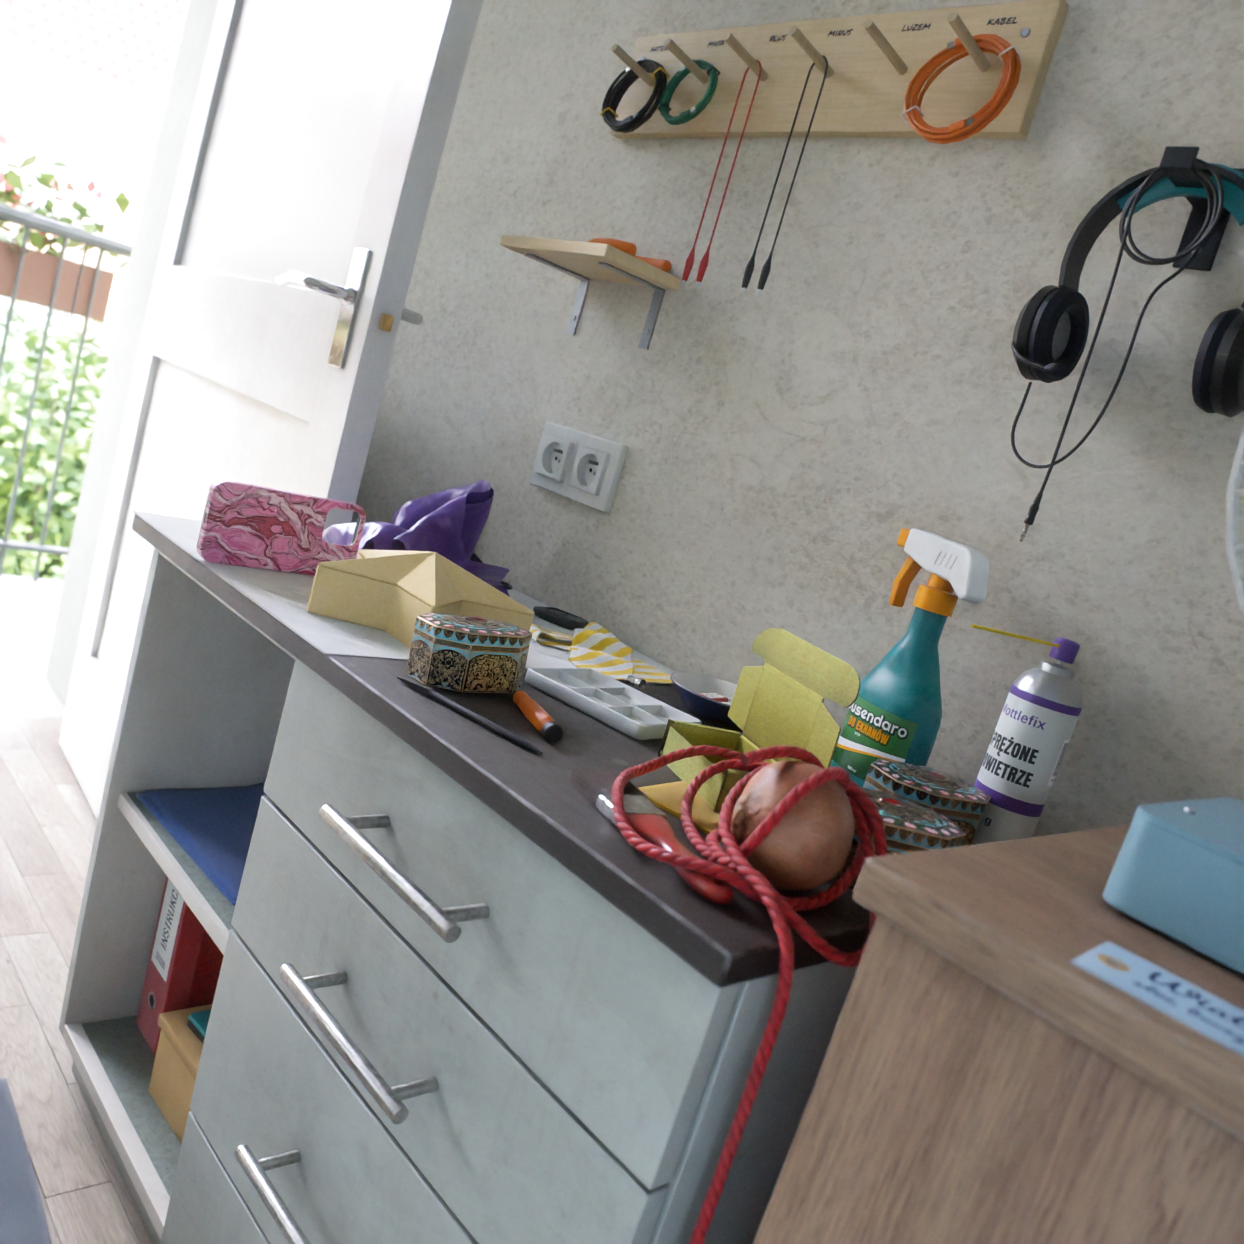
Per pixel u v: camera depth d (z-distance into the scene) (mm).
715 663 1121
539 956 627
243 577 990
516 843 651
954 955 433
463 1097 668
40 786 2003
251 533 1025
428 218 1598
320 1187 782
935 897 442
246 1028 883
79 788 2045
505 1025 644
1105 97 864
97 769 1957
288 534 1051
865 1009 471
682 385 1189
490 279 1470
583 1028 595
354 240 1332
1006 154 926
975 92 935
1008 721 795
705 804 724
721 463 1138
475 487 1234
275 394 1479
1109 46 864
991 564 908
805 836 581
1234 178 731
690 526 1162
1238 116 789
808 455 1056
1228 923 452
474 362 1482
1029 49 899
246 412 1596
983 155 943
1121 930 468
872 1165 462
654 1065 555
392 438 1622
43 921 1587
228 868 1107
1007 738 793
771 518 1083
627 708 888
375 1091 662
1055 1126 407
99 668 2028
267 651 1280
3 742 2137
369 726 783
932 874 469
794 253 1089
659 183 1242
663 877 584
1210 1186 366
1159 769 798
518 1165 625
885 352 1001
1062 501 868
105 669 2031
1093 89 872
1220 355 710
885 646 976
